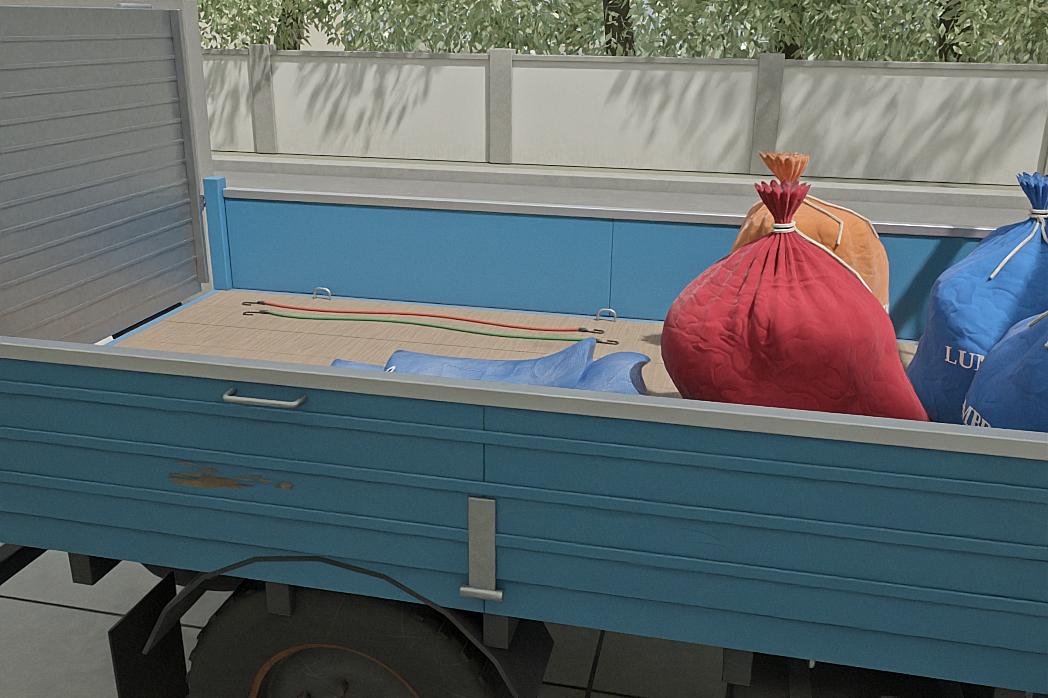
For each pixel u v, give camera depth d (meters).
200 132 4.728
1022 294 1.918
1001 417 1.578
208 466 1.571
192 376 1.516
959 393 1.988
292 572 1.614
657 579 1.450
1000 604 1.334
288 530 1.577
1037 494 1.273
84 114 2.444
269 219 3.025
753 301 1.812
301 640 1.704
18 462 1.660
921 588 1.354
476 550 1.499
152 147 2.735
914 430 1.283
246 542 1.604
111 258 2.599
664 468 1.388
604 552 1.450
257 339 2.646
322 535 1.564
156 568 2.256
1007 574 1.323
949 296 1.986
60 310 2.416
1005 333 1.908
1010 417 1.557
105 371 1.556
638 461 1.394
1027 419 1.512
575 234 2.817
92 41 2.452
